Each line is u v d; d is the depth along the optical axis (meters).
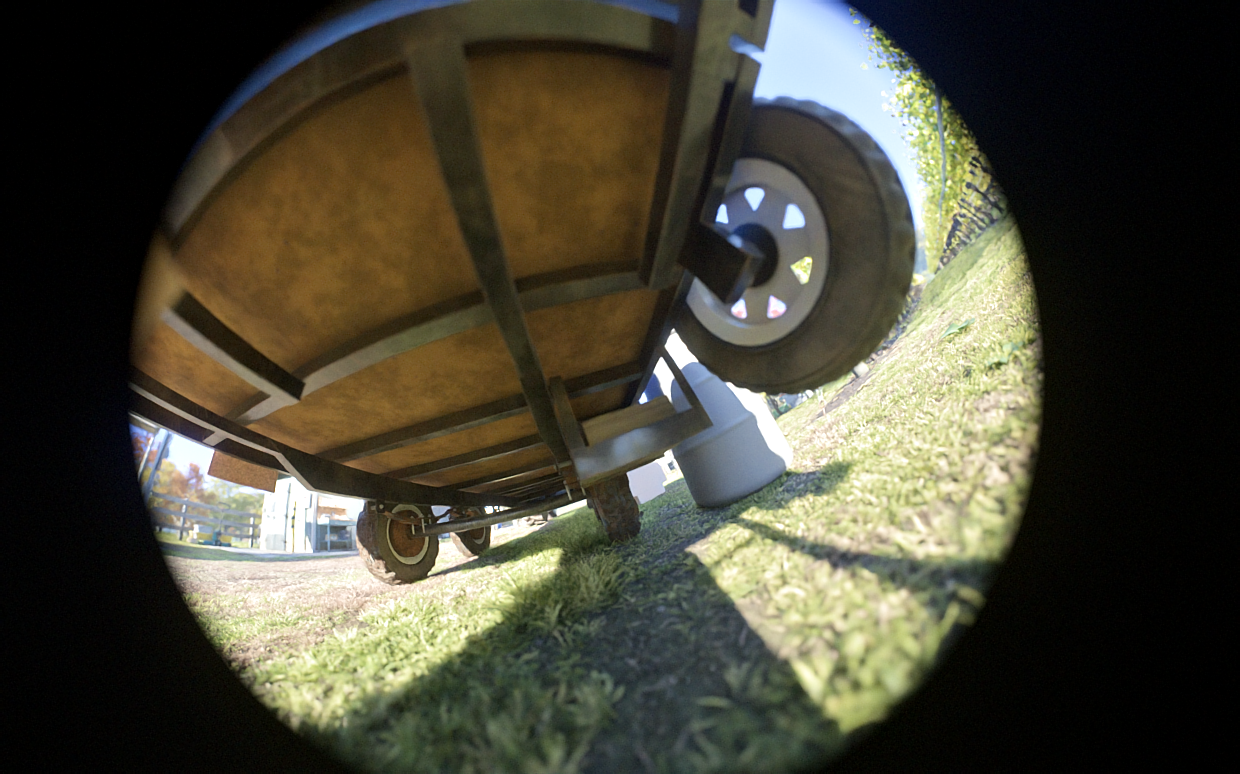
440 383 0.453
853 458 0.294
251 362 0.122
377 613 0.259
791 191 0.164
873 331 0.126
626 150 0.198
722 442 0.662
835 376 0.186
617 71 0.112
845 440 0.429
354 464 0.616
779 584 0.161
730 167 0.194
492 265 0.215
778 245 0.248
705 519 0.609
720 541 0.363
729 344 0.369
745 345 0.334
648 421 0.459
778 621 0.111
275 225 0.088
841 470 0.302
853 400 0.712
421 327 0.273
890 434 0.237
